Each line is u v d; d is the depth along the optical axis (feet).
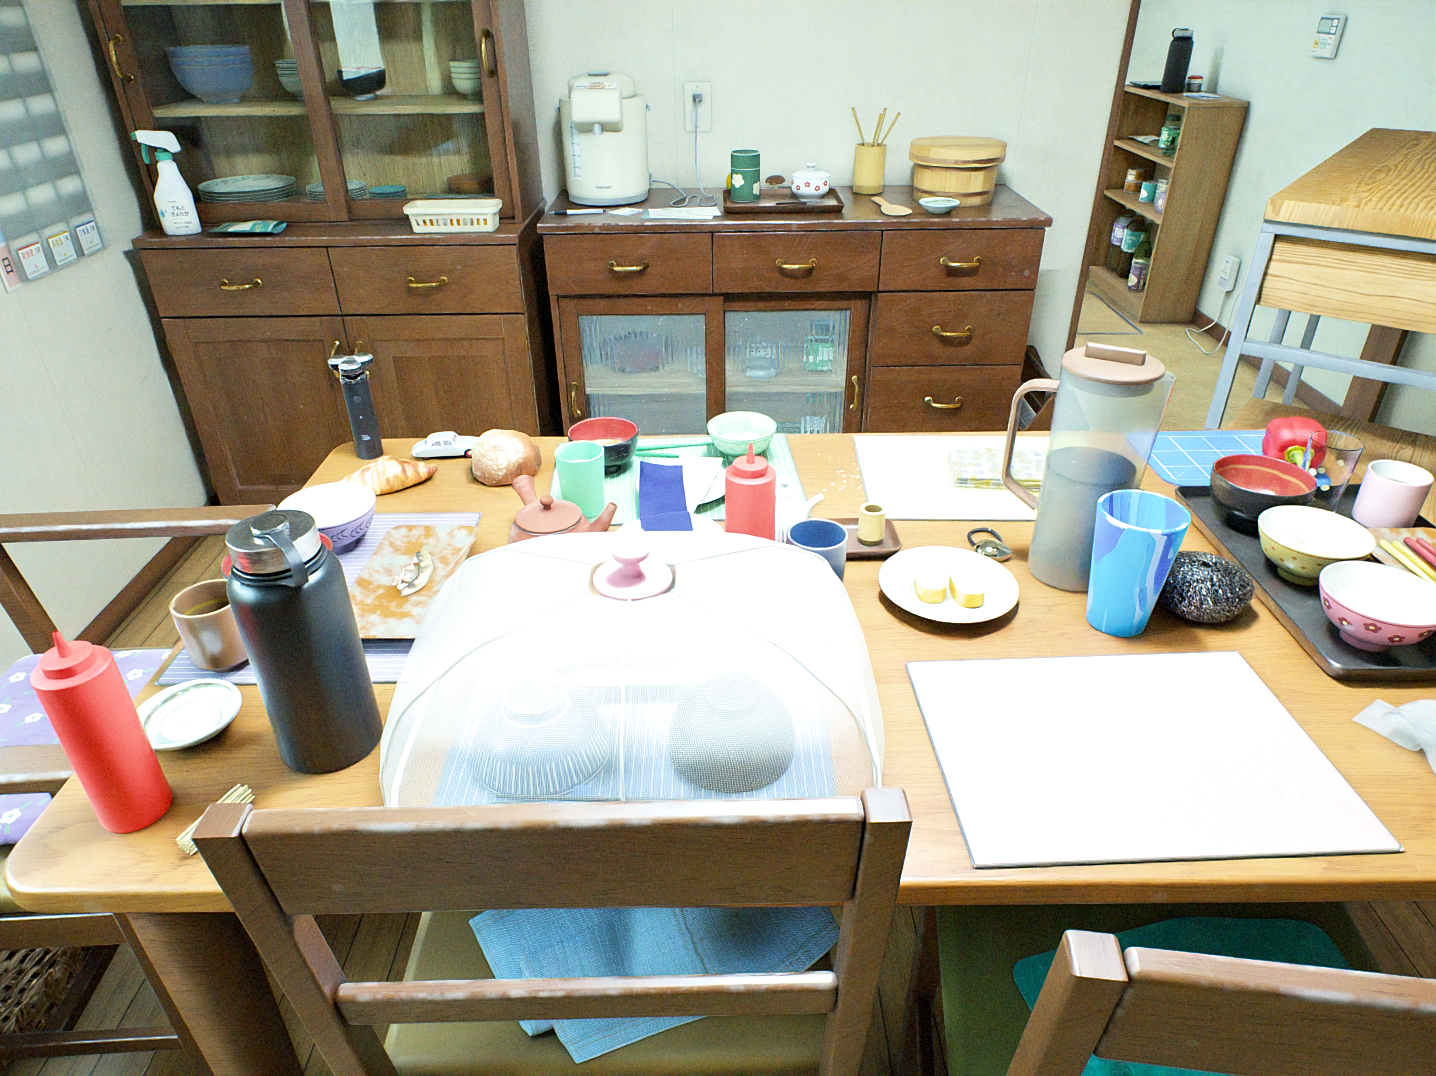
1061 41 7.861
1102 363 3.175
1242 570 3.374
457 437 4.583
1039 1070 1.833
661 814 1.913
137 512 4.440
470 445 4.541
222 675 3.140
